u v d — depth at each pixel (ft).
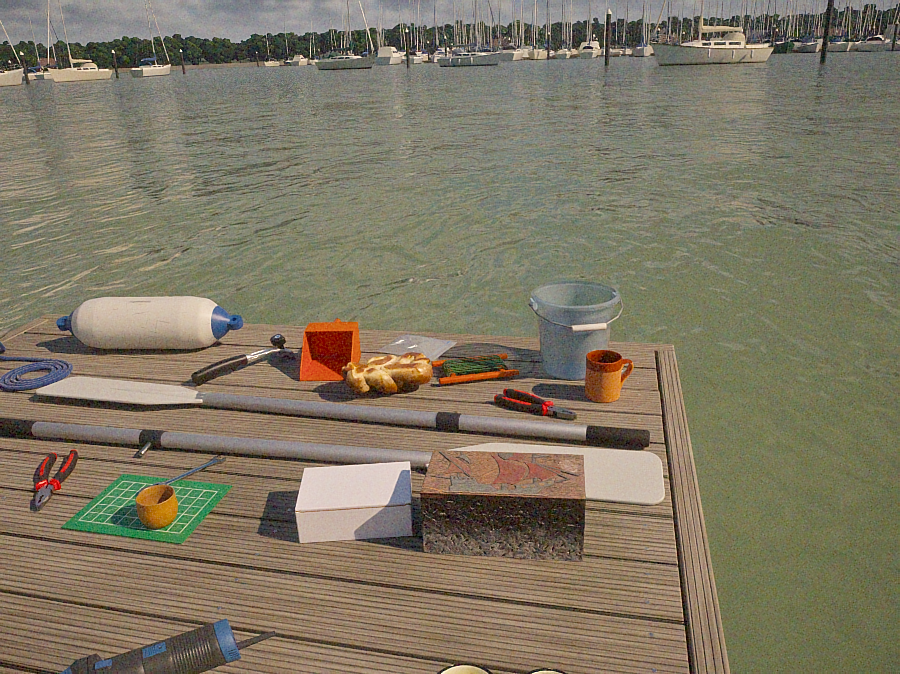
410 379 5.429
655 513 4.021
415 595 3.470
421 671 3.036
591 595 3.427
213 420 5.245
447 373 5.844
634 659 3.054
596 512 4.048
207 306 6.396
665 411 5.141
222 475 4.544
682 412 5.114
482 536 3.683
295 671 3.056
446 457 3.914
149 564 3.746
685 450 4.630
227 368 5.917
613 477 4.269
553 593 3.450
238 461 4.697
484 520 3.641
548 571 3.598
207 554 3.810
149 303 6.389
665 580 3.505
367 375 5.398
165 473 4.587
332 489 3.965
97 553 3.843
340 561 3.725
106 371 6.157
